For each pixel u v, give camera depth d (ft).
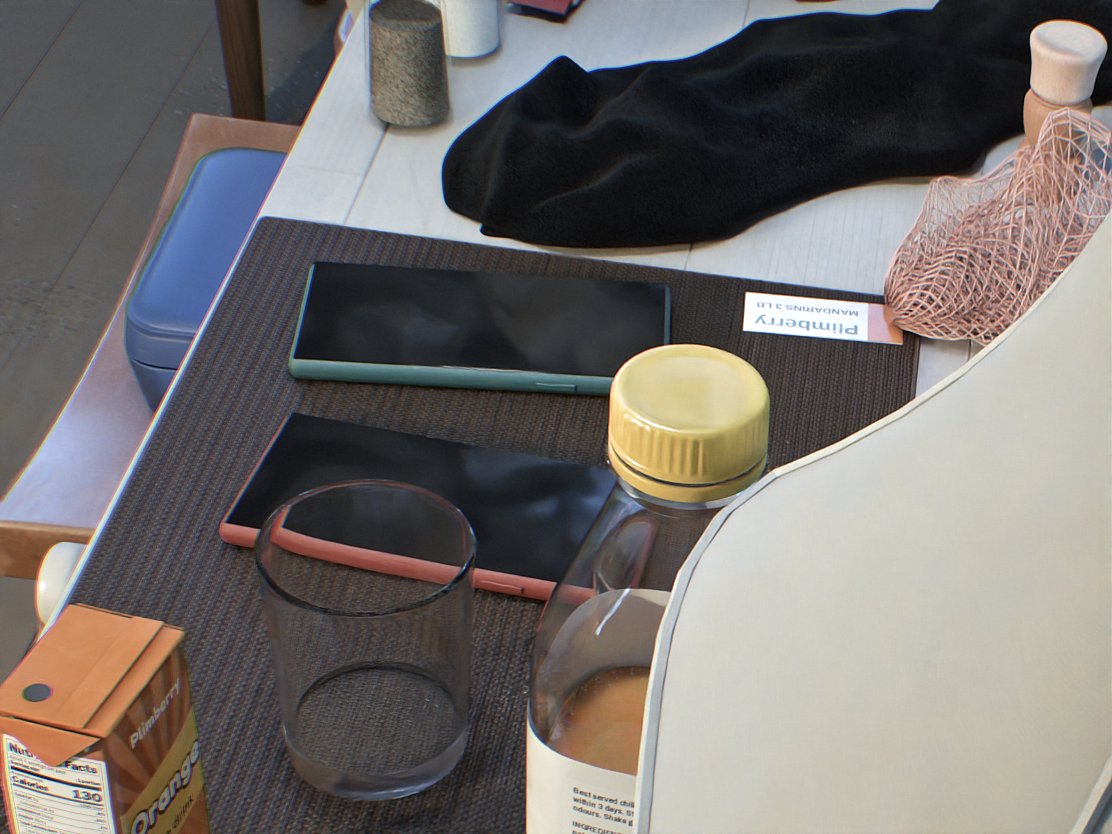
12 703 2.114
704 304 3.391
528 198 3.440
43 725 2.102
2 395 6.951
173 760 2.236
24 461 6.742
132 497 2.934
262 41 8.636
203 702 2.681
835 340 3.362
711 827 1.526
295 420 3.025
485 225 3.478
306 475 2.945
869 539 1.565
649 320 3.282
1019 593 1.341
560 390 3.171
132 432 4.620
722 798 1.536
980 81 3.835
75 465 4.500
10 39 8.428
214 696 2.693
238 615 2.794
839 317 3.398
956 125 3.744
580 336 3.234
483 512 2.930
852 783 1.416
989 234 3.526
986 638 1.358
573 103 3.563
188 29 8.635
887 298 3.422
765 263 3.502
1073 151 3.504
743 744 1.555
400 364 3.140
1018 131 3.879
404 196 3.521
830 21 3.947
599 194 3.419
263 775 2.609
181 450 3.010
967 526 1.444
